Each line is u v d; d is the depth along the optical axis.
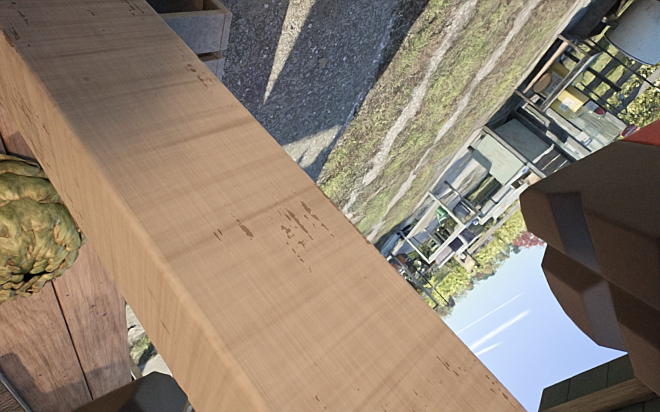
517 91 5.704
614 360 1.298
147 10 0.262
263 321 0.155
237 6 1.541
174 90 0.222
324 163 3.147
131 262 0.185
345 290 0.176
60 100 0.191
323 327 0.162
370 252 0.194
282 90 2.116
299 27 1.856
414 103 3.526
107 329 0.732
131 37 0.239
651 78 8.104
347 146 3.170
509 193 10.065
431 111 3.958
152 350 3.594
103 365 0.835
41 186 0.341
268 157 0.213
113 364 0.867
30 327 0.572
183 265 0.159
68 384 0.790
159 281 0.163
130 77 0.217
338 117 2.757
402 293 0.185
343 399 0.146
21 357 0.612
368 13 2.131
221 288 0.158
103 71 0.213
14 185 0.321
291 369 0.147
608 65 8.511
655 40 5.003
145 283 0.180
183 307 0.152
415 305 0.183
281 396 0.140
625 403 1.121
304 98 2.309
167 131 0.201
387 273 0.190
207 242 0.169
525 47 4.560
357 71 2.486
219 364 0.147
